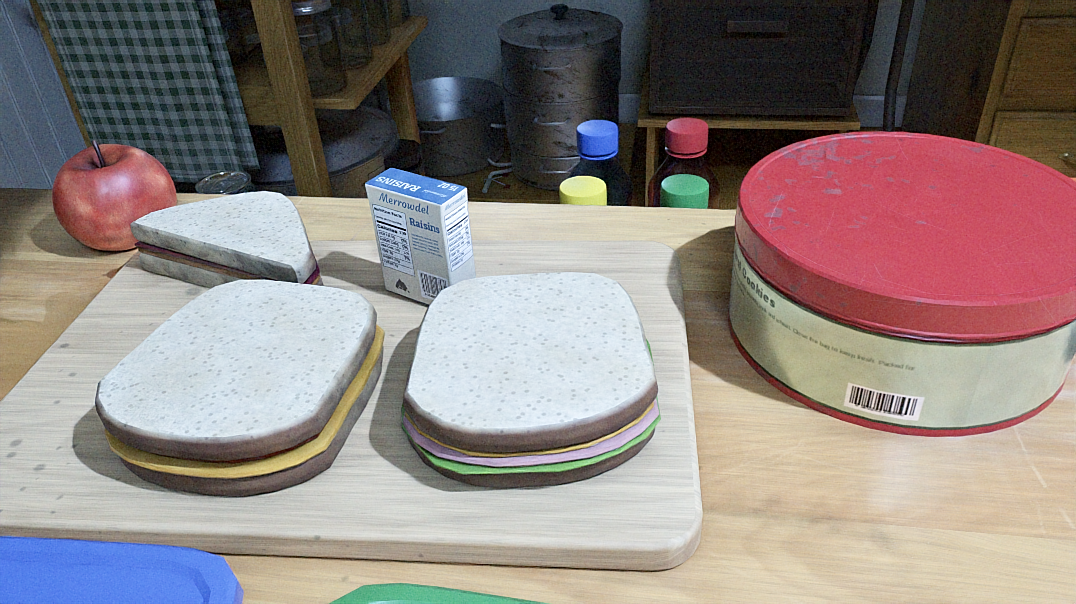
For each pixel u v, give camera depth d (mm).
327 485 357
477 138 2178
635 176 2250
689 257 518
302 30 1484
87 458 378
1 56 1188
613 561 328
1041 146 1765
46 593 289
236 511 348
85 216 529
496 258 499
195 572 291
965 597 315
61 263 553
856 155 455
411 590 280
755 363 427
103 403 357
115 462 375
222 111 1123
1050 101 1729
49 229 593
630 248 500
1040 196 408
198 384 364
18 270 549
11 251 570
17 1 1212
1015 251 370
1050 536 335
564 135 2023
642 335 376
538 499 344
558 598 324
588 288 408
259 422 342
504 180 2188
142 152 553
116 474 369
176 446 339
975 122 1802
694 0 1720
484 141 2199
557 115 1995
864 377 377
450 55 2519
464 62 2525
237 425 341
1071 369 415
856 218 401
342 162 1404
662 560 326
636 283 469
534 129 2033
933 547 334
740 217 415
